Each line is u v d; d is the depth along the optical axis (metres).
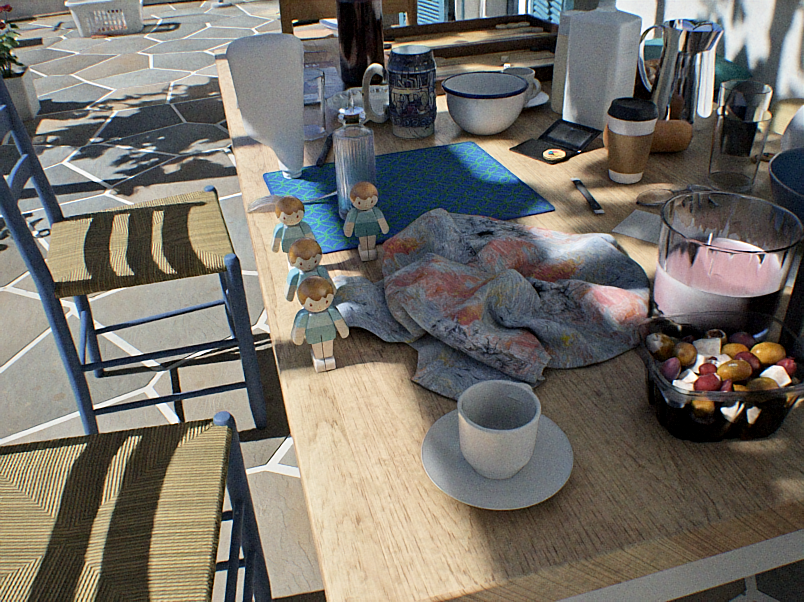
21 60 5.051
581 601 0.581
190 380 1.880
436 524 0.513
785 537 0.617
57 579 0.835
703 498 0.522
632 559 0.497
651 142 0.969
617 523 0.507
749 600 1.281
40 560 0.863
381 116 1.186
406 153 1.114
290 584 1.348
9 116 1.514
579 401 0.619
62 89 4.335
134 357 1.536
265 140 0.987
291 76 0.950
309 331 0.646
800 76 1.995
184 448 1.012
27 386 1.881
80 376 1.514
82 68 4.749
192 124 3.644
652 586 0.598
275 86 0.944
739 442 0.569
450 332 0.656
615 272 0.759
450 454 0.561
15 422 1.761
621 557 0.492
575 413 0.606
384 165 1.076
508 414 0.561
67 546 0.883
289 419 0.624
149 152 3.329
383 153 1.125
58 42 5.497
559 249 0.840
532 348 0.653
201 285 2.288
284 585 1.347
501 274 0.681
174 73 4.514
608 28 1.060
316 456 0.575
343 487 0.546
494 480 0.540
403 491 0.541
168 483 0.956
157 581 0.826
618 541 0.494
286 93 0.956
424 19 4.924
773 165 0.877
